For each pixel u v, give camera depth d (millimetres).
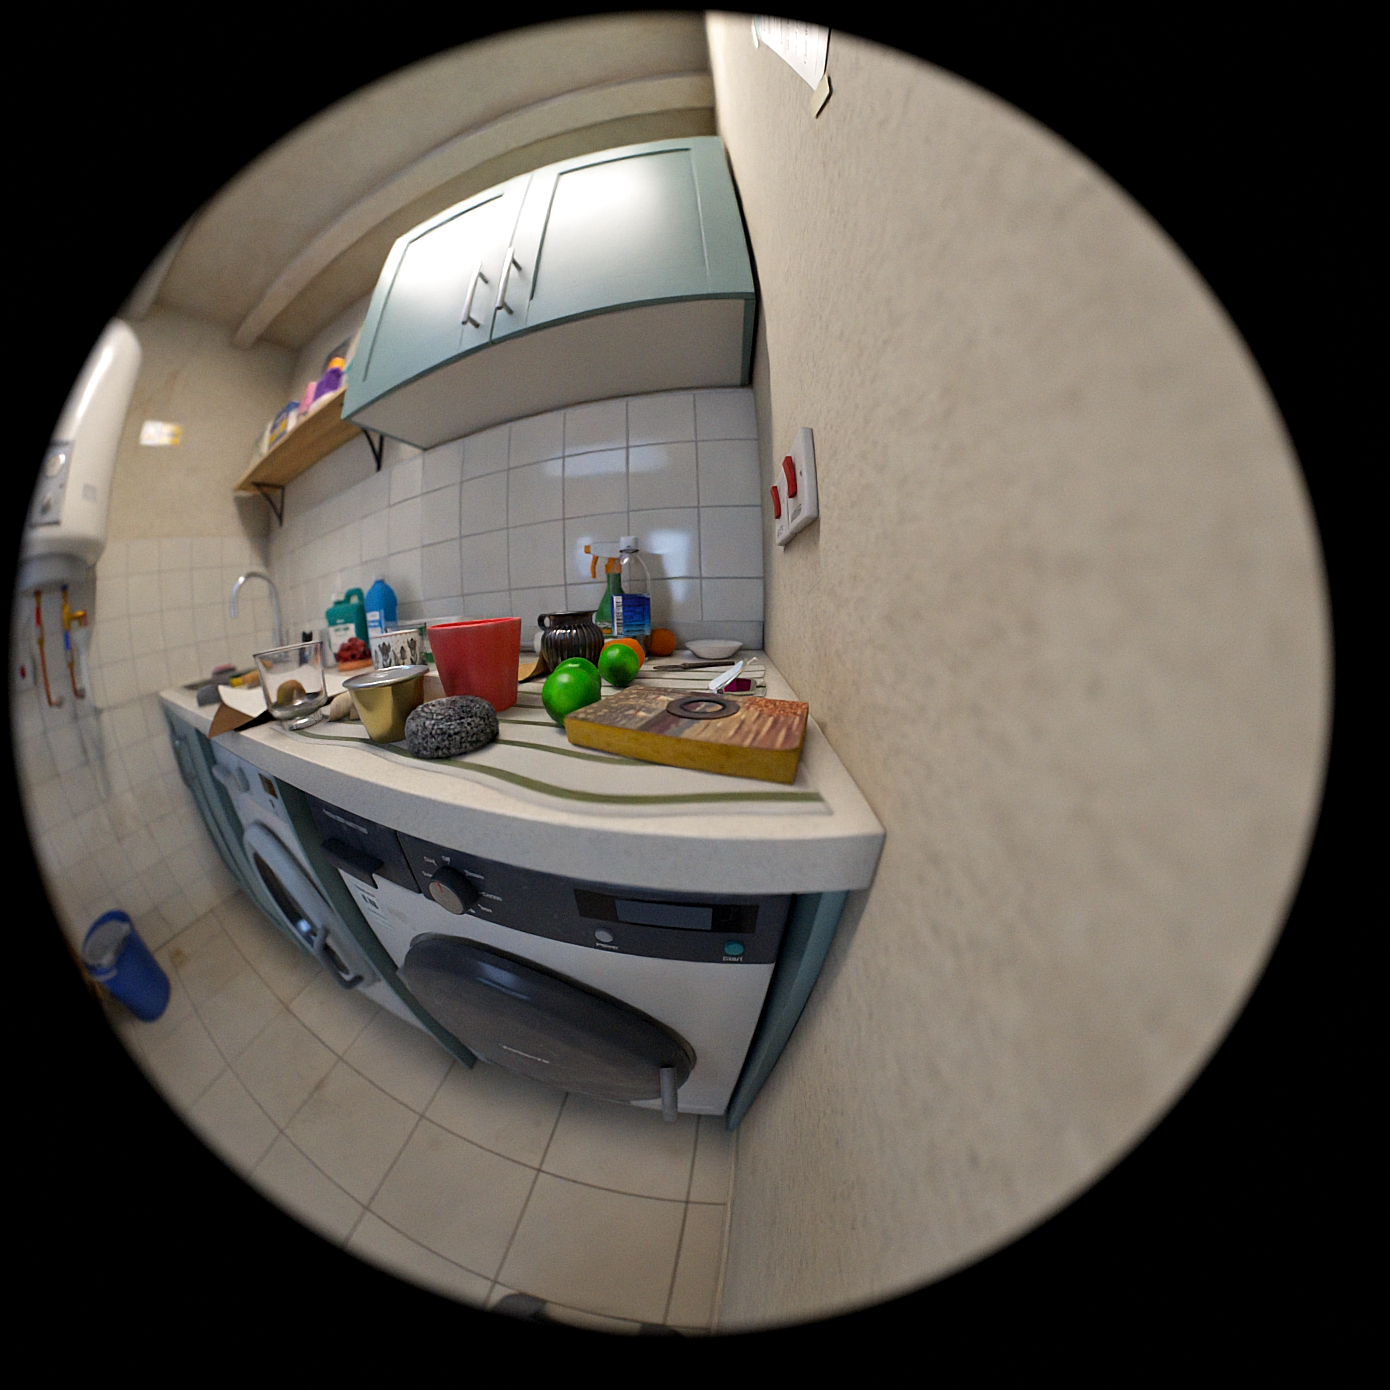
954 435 84
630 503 720
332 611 757
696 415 656
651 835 165
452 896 251
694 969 259
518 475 737
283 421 644
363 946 344
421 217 396
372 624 753
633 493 714
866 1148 58
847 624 224
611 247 347
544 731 299
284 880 343
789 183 114
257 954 470
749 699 300
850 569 212
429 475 766
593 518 738
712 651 617
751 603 730
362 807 205
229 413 528
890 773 154
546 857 179
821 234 116
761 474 644
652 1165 285
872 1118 69
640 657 491
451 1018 306
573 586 777
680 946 248
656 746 232
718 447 667
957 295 52
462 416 641
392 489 790
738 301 367
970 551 90
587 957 275
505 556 784
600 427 689
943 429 89
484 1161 229
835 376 179
